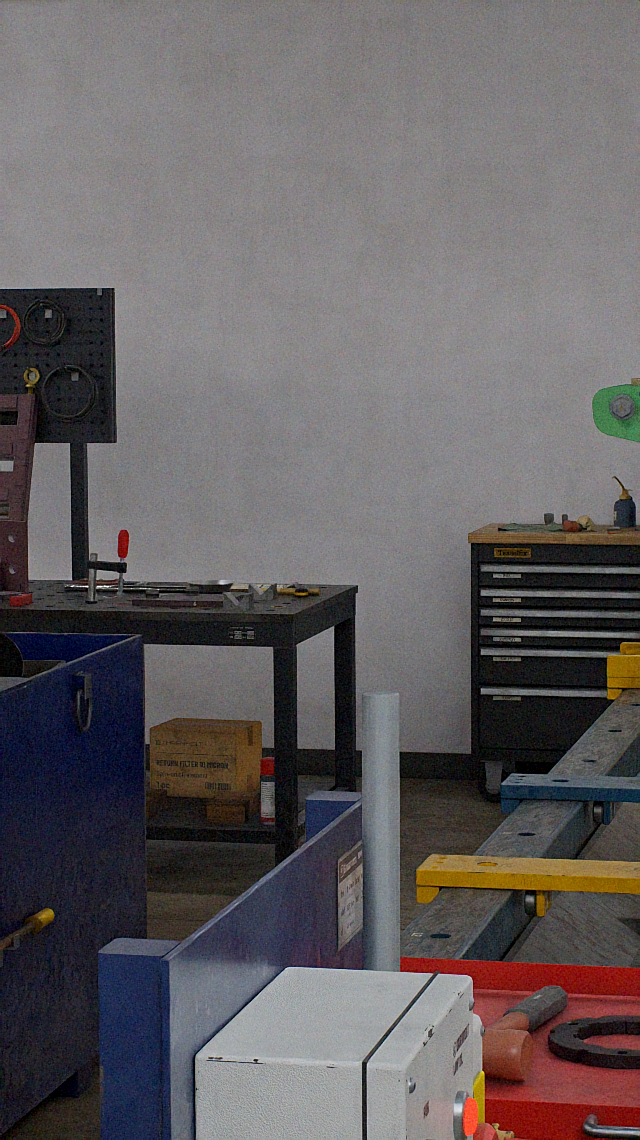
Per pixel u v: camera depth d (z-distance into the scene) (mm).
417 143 10437
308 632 8643
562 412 10408
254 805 8761
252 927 1340
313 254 10563
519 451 10457
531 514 10468
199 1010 1250
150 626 8539
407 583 10598
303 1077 1229
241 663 10772
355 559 10634
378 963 1477
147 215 10693
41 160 10767
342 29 10461
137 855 6701
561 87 10300
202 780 9064
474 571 10021
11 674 6480
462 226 10428
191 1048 1238
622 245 10303
